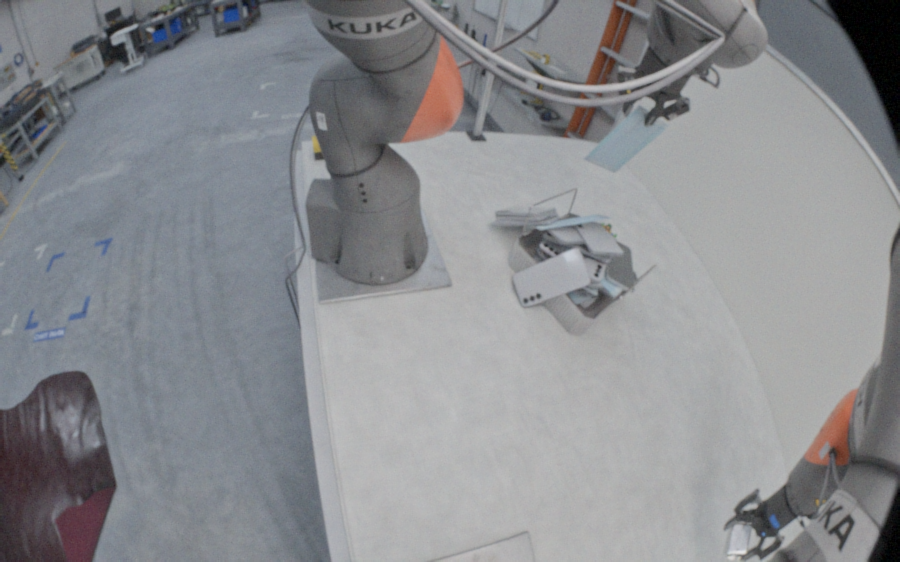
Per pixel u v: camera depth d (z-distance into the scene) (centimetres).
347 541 49.8
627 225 89.2
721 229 72.6
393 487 52.3
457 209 87.2
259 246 193.6
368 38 27.3
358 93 41.1
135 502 115.8
